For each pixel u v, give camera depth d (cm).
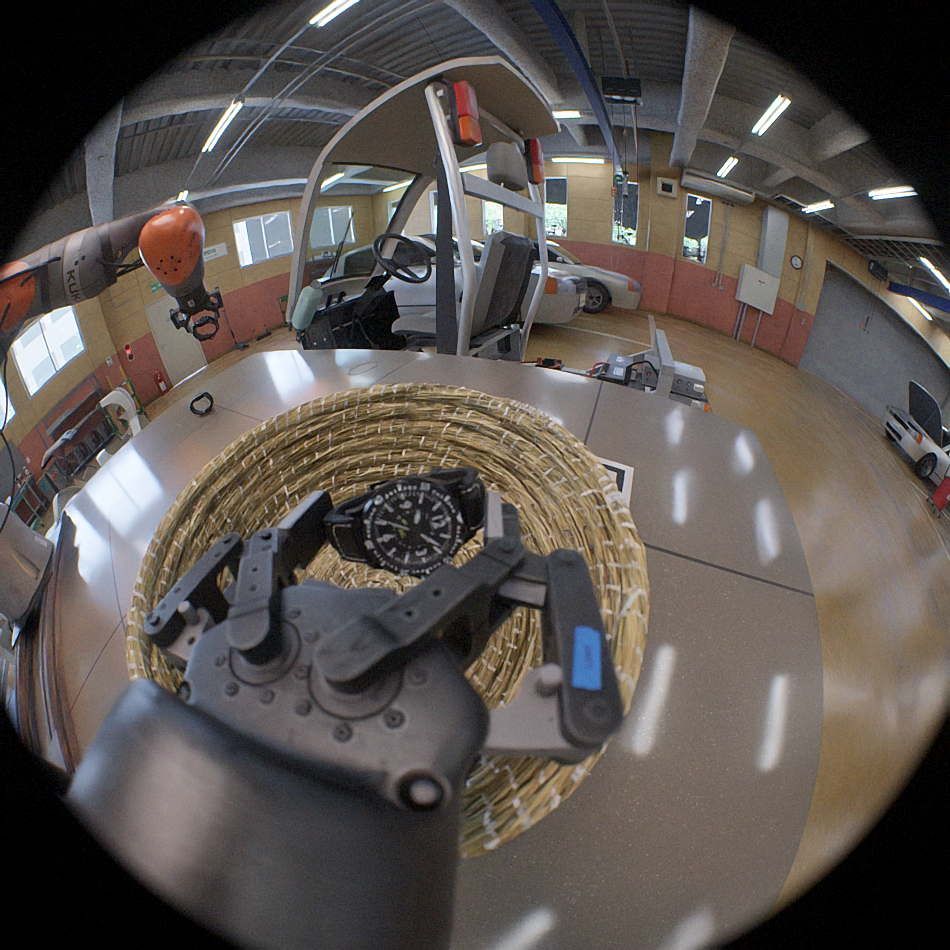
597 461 17.3
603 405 46.8
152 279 248.2
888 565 58.5
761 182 181.1
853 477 125.9
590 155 342.6
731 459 35.8
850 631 49.9
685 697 15.2
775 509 27.7
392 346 177.3
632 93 84.5
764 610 18.6
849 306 234.9
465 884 6.3
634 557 12.4
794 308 325.3
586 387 52.0
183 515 16.3
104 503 33.0
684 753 11.8
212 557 7.9
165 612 5.1
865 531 84.6
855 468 135.0
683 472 33.9
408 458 28.9
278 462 24.8
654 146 257.3
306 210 70.6
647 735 13.8
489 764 8.6
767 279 322.3
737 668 15.5
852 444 168.7
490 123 53.4
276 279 536.5
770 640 16.2
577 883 5.6
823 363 383.9
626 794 10.7
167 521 14.5
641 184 356.3
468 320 79.9
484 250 76.7
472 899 5.2
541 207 91.3
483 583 7.2
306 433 25.8
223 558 8.1
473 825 5.1
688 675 16.4
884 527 79.4
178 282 26.2
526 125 59.2
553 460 20.4
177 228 16.7
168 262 20.3
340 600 7.0
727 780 8.7
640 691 16.5
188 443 47.3
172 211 14.3
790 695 11.5
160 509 31.6
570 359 259.1
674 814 8.2
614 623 11.2
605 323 395.5
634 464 35.4
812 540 93.3
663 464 35.2
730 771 9.2
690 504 29.8
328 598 7.1
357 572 23.8
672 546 25.9
